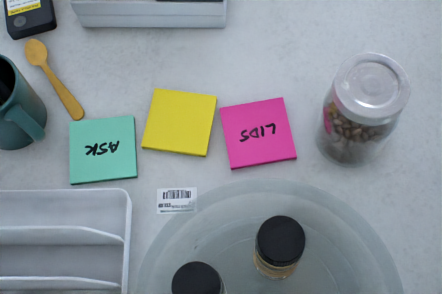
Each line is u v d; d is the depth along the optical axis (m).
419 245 0.540
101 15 0.639
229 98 0.618
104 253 0.543
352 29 0.653
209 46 0.649
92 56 0.649
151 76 0.634
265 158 0.576
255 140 0.585
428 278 0.526
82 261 0.541
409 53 0.636
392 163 0.578
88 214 0.561
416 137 0.590
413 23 0.655
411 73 0.625
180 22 0.647
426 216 0.553
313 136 0.595
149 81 0.631
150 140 0.589
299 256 0.427
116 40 0.658
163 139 0.589
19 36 0.659
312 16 0.663
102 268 0.537
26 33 0.658
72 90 0.630
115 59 0.646
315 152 0.587
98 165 0.579
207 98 0.607
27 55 0.647
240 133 0.589
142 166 0.586
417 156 0.581
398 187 0.567
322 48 0.643
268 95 0.618
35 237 0.508
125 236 0.518
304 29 0.655
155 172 0.583
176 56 0.645
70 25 0.670
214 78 0.630
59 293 0.528
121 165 0.578
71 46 0.656
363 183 0.570
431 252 0.537
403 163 0.578
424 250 0.538
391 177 0.572
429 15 0.659
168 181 0.578
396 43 0.643
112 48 0.653
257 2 0.675
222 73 0.633
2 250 0.548
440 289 0.521
